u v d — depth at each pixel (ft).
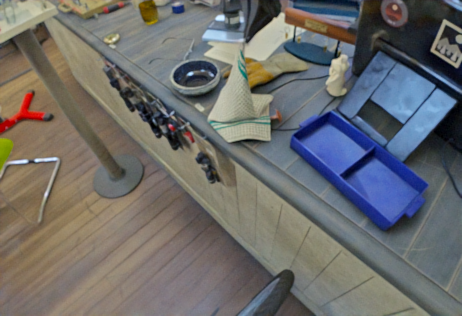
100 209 5.212
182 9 3.892
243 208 3.390
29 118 7.033
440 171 1.976
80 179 5.693
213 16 3.770
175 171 5.185
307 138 2.255
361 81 2.246
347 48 3.067
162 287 4.255
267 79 2.696
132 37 3.574
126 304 4.111
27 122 7.007
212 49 3.221
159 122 2.987
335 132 2.275
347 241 1.734
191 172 4.268
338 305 2.978
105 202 5.304
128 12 4.109
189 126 2.509
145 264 4.502
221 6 3.127
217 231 4.787
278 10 1.821
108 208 5.214
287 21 2.906
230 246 4.605
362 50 2.372
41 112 7.017
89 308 4.083
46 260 4.607
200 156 2.584
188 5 4.075
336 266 2.382
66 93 3.808
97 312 4.042
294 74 2.820
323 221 1.826
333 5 7.884
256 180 2.418
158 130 3.521
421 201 1.682
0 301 4.128
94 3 4.323
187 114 2.558
